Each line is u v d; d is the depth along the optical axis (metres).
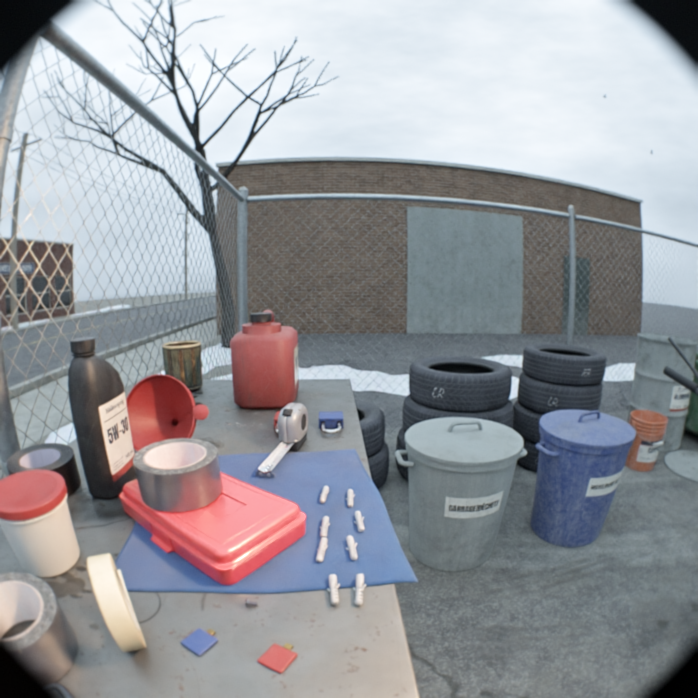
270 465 0.602
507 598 1.308
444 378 2.157
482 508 1.434
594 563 1.410
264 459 0.652
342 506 0.511
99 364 0.467
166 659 0.234
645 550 1.394
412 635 1.170
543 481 1.670
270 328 0.894
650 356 2.476
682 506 1.658
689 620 0.866
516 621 1.171
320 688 0.226
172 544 0.383
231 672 0.234
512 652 1.020
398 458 1.585
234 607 0.314
